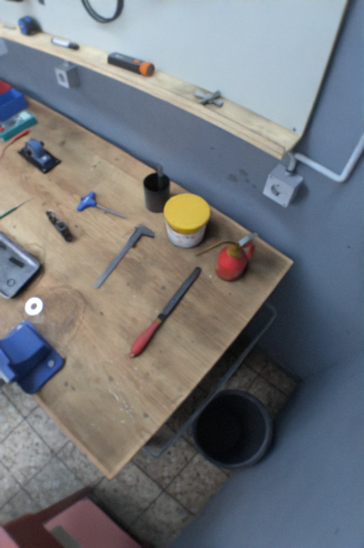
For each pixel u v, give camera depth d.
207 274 0.889
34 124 1.240
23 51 1.179
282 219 0.883
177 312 0.834
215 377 1.603
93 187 1.053
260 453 1.060
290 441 1.013
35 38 0.923
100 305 0.843
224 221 0.980
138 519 1.253
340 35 0.446
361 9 0.391
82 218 0.988
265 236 0.989
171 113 0.889
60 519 1.124
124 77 0.743
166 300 0.850
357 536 0.371
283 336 1.355
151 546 1.188
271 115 0.648
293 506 0.629
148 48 0.734
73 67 1.016
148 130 1.021
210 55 0.636
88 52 0.836
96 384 0.739
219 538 0.830
